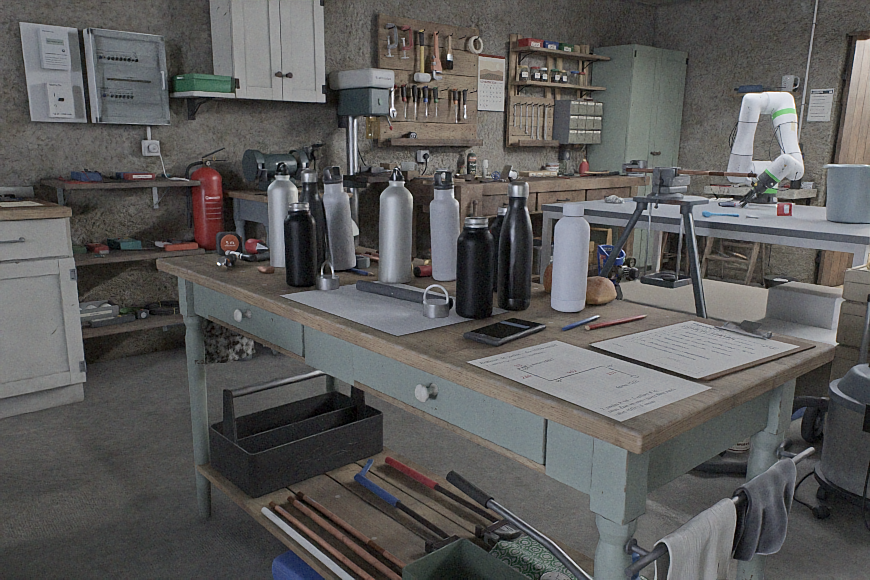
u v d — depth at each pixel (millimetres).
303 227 1615
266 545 2024
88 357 3583
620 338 1250
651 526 2153
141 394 3182
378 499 1927
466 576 1486
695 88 6075
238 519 2158
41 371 2920
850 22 5158
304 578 1754
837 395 2248
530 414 1068
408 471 2045
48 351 2924
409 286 1673
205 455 2118
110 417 2922
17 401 2929
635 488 952
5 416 2910
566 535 2096
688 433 1066
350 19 4236
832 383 2347
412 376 1276
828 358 1233
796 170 3979
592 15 5712
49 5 3212
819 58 5331
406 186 4311
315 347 1529
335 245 1827
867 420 2149
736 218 3567
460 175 4509
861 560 2005
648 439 868
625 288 4475
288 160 3873
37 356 2900
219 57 3663
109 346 3634
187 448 2641
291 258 1630
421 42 4495
